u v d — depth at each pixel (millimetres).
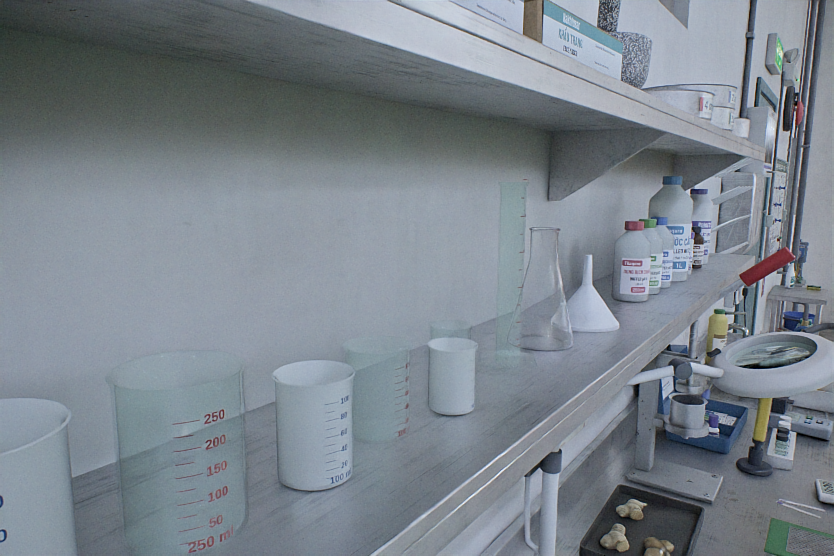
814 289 4818
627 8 1254
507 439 466
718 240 2392
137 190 423
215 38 365
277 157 524
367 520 353
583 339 768
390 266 672
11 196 359
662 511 1202
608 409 1431
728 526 1158
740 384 903
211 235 476
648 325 847
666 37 1527
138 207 425
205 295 477
